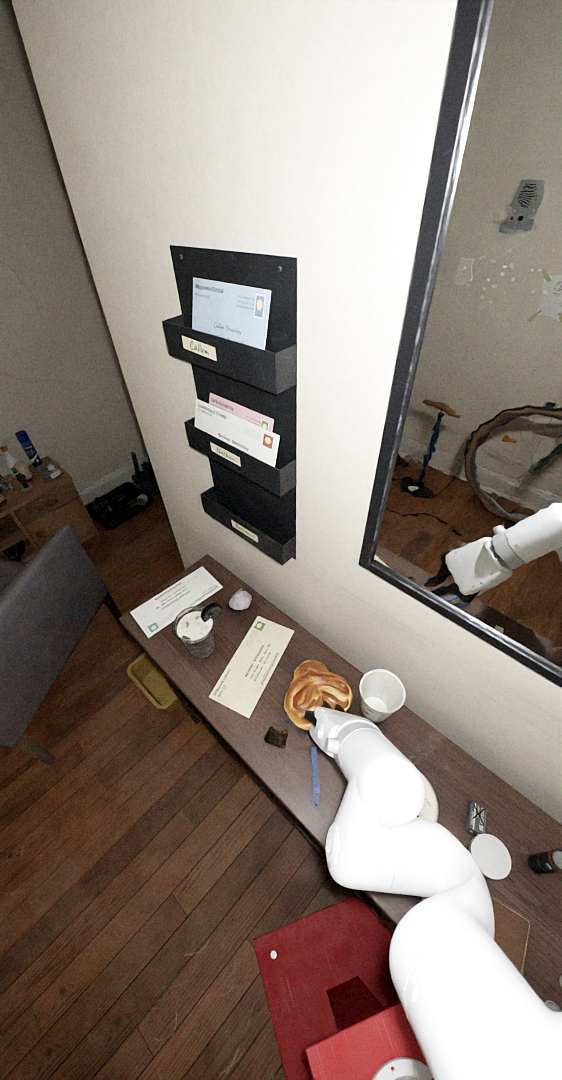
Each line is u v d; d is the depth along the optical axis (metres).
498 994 0.220
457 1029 0.213
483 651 0.636
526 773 0.733
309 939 1.115
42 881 1.256
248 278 0.554
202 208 0.543
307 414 0.625
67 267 1.915
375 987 1.035
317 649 0.941
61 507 2.139
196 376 0.784
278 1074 0.941
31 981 1.086
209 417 0.801
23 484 2.008
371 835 0.404
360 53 0.326
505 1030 0.201
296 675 0.863
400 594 0.709
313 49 0.347
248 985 1.063
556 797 0.707
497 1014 0.209
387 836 0.409
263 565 1.056
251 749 0.793
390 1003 1.010
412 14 0.289
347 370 0.525
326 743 0.526
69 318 2.037
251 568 1.125
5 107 1.476
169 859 1.283
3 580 1.564
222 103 0.437
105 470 2.648
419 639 0.743
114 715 1.640
